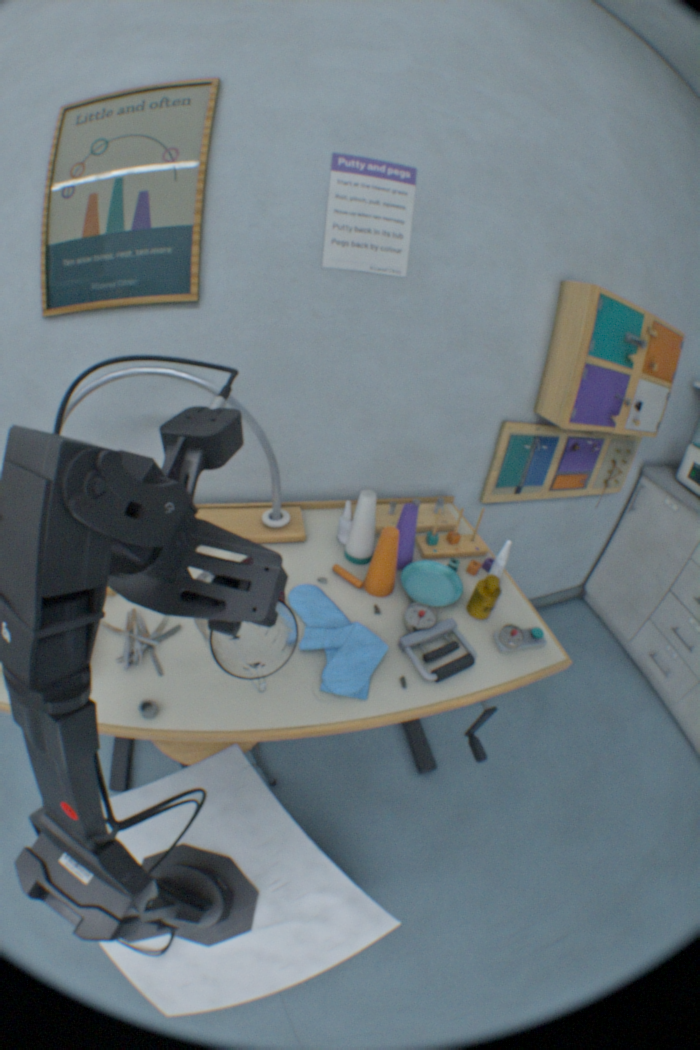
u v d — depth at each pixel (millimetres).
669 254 831
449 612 723
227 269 713
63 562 106
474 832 728
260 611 185
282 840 397
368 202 687
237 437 238
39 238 545
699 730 743
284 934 223
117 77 368
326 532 945
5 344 642
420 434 1024
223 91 474
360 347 868
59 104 354
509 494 1190
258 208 655
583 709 1115
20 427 107
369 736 1087
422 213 718
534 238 779
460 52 455
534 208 732
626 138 583
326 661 600
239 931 213
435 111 569
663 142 563
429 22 389
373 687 557
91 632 129
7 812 458
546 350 961
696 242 804
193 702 491
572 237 784
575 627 1546
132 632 590
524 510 1278
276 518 913
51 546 100
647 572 1283
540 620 699
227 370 269
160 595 191
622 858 448
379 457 1035
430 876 599
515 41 408
